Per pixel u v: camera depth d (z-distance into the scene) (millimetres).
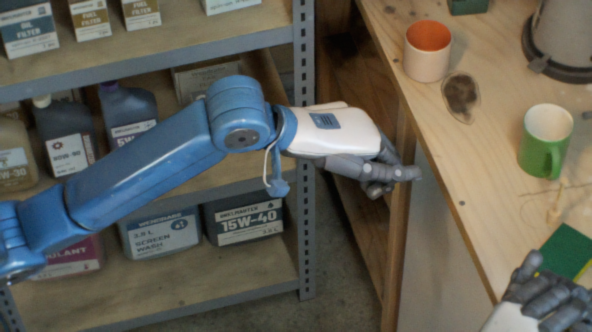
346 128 1633
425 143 1893
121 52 2015
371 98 2502
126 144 1624
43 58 2009
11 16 1937
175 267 2707
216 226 2661
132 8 2008
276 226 2712
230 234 2686
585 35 1896
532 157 1805
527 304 1457
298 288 2715
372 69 2555
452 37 1924
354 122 1647
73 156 2297
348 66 2562
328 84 2748
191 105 1571
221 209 2611
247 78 1553
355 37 2617
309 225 2528
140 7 2011
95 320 2620
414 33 1969
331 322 2725
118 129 2274
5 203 1688
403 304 2470
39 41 1999
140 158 1595
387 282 2506
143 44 2026
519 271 1498
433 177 2023
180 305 2642
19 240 1675
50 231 1656
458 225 1812
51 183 2352
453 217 1829
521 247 1758
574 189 1825
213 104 1542
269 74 2531
